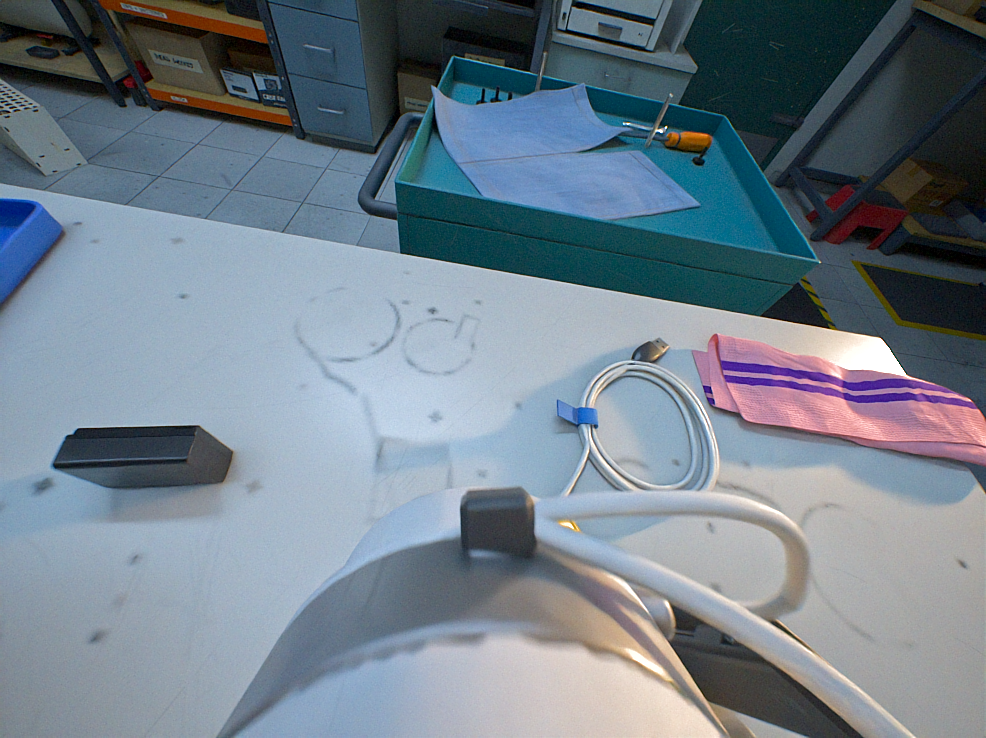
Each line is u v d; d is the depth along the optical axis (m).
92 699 0.145
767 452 0.258
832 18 1.748
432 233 0.395
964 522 0.251
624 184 0.472
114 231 0.281
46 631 0.154
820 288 1.799
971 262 2.195
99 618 0.158
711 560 0.211
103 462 0.160
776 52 1.867
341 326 0.264
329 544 0.187
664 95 1.597
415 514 0.097
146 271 0.265
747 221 0.472
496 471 0.221
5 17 1.658
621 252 0.395
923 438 0.272
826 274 1.878
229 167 1.628
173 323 0.244
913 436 0.273
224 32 1.510
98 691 0.146
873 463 0.267
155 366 0.226
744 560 0.214
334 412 0.227
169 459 0.164
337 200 1.613
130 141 1.625
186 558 0.175
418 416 0.233
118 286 0.254
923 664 0.197
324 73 1.564
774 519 0.064
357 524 0.194
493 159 0.456
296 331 0.255
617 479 0.221
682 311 0.329
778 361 0.296
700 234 0.437
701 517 0.224
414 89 1.908
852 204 1.855
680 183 0.503
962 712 0.187
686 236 0.373
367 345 0.258
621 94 0.579
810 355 0.322
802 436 0.271
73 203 0.291
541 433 0.240
